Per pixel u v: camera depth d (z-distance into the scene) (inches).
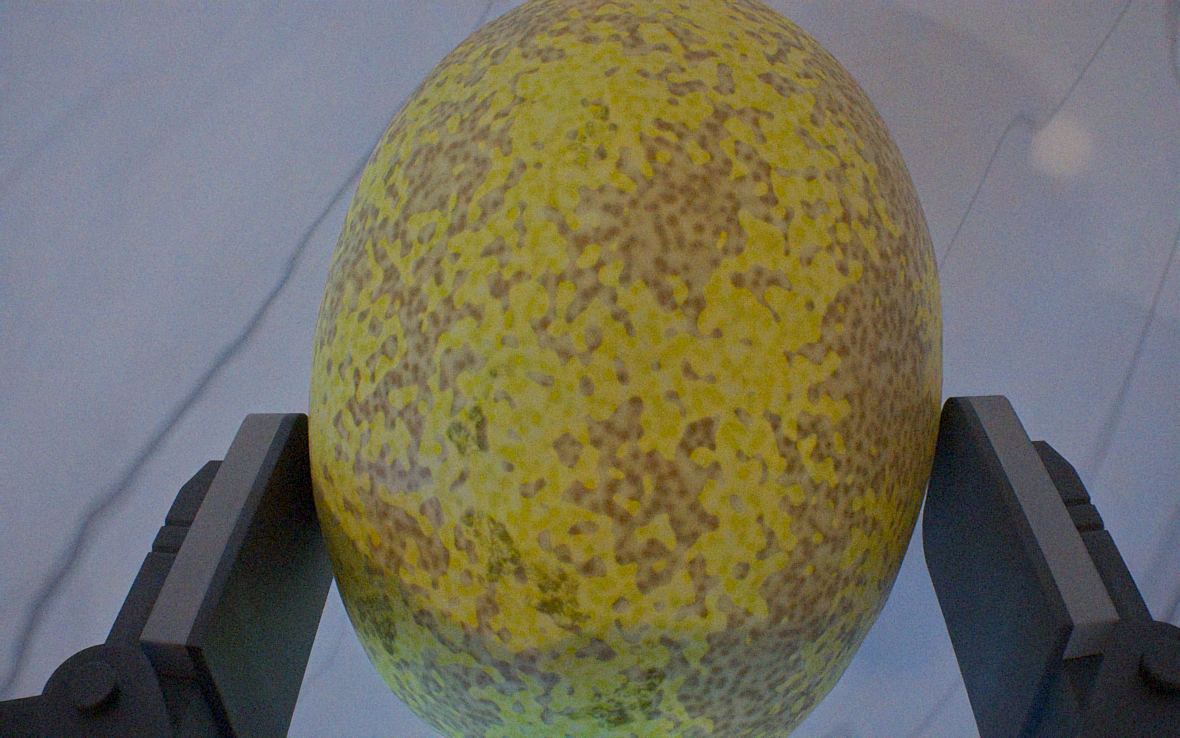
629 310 3.08
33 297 5.93
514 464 3.09
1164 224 6.03
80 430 5.84
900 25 6.14
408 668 3.61
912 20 6.15
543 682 3.26
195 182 6.01
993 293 5.96
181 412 5.86
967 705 5.70
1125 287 5.98
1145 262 6.00
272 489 3.71
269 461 3.77
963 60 6.13
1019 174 6.05
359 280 3.61
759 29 3.66
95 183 6.01
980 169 6.05
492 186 3.29
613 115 3.26
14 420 5.84
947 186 6.03
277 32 6.11
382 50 6.10
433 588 3.33
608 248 3.11
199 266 5.95
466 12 6.13
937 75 6.11
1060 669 2.87
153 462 5.82
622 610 3.13
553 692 3.27
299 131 6.04
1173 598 5.76
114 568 5.75
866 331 3.31
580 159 3.21
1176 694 2.42
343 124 6.05
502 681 3.31
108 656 2.80
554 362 3.08
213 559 3.28
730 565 3.14
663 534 3.08
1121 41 6.17
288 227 5.98
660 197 3.15
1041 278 5.98
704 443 3.10
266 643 3.53
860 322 3.29
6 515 5.77
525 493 3.08
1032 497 3.35
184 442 5.84
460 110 3.55
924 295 3.68
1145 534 5.81
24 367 5.88
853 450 3.27
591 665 3.20
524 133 3.31
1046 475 3.45
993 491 3.47
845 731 5.69
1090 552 3.29
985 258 5.99
